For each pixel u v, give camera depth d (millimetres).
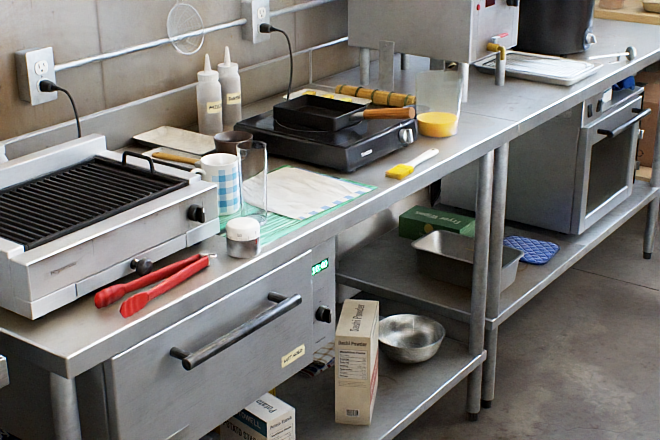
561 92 2944
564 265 3304
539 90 2965
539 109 2785
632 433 2949
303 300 2052
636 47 3467
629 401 3105
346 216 2105
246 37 2769
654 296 3756
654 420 3009
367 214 2170
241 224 1880
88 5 2331
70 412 1662
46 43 2259
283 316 2007
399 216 3486
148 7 2480
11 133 2235
